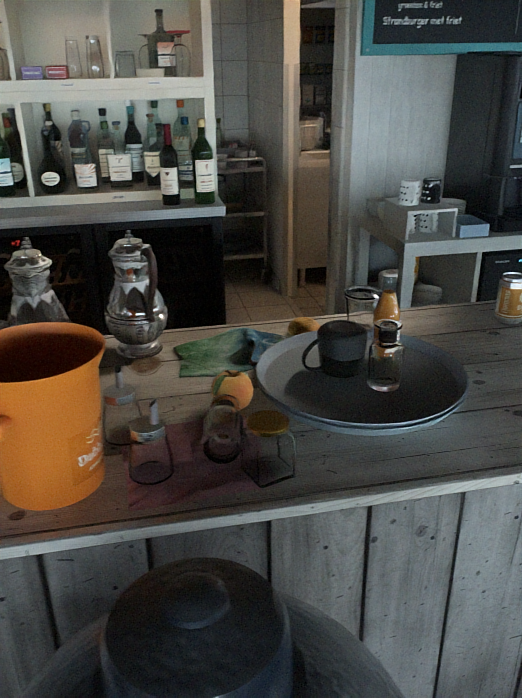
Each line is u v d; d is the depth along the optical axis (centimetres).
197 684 50.9
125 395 108.7
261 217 508.2
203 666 52.3
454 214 267.4
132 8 271.2
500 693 129.6
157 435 98.9
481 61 270.5
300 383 127.7
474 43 290.9
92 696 58.5
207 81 252.8
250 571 62.0
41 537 90.8
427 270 320.4
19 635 98.8
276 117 429.2
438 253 268.2
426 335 152.3
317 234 462.1
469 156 287.0
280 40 400.3
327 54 1081.6
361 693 62.1
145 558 97.6
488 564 113.7
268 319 423.7
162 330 142.9
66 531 91.9
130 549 96.4
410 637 117.2
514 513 109.9
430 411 117.8
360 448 110.0
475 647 122.2
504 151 266.0
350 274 327.9
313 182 446.2
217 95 508.7
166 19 275.4
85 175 259.9
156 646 54.1
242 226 555.5
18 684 102.7
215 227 260.0
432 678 123.3
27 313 129.6
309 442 111.8
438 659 122.4
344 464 105.8
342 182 317.9
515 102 257.7
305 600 108.2
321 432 114.6
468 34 290.1
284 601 71.5
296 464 106.0
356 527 103.9
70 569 95.6
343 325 129.9
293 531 101.5
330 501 97.8
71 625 100.0
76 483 96.1
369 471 104.0
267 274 480.8
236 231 518.7
